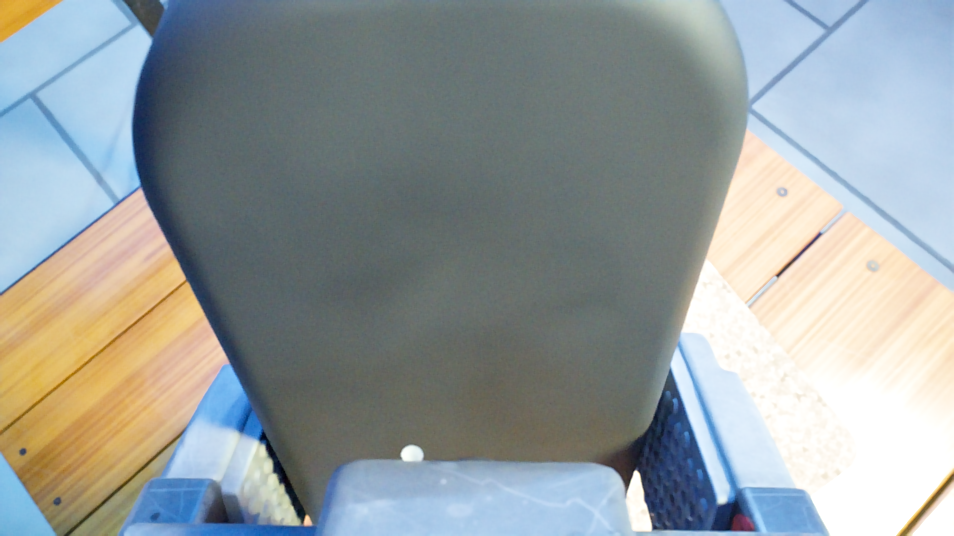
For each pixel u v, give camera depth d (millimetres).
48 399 661
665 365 106
